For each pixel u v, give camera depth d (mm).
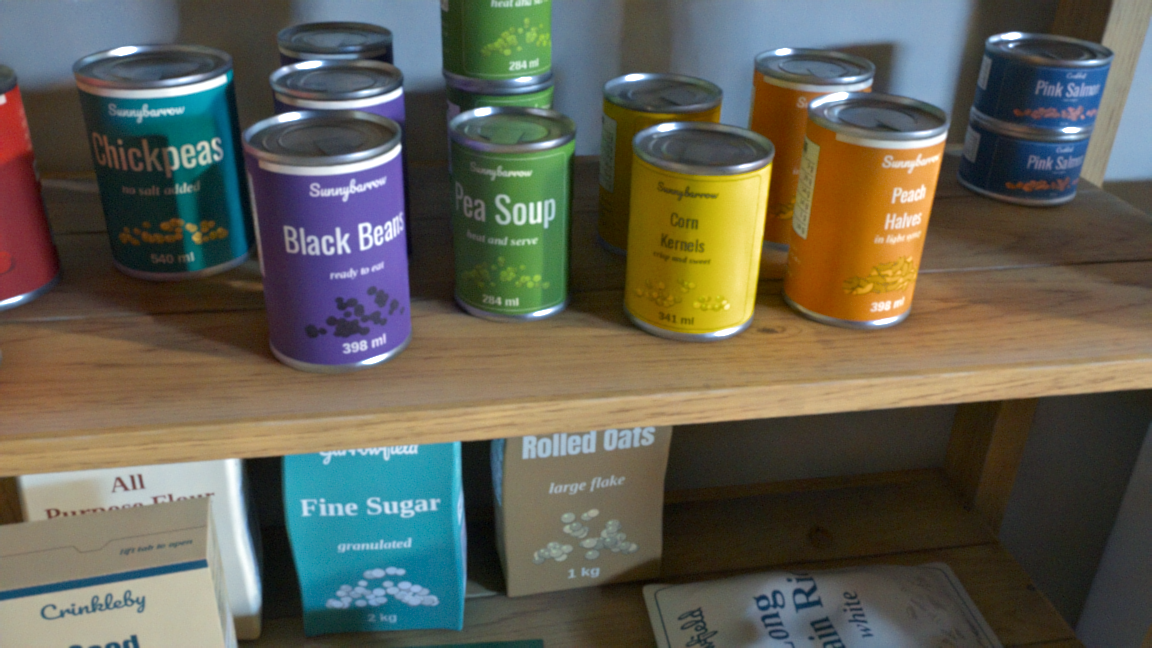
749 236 520
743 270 528
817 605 773
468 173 519
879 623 758
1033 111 697
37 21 692
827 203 533
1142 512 940
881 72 818
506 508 791
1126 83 778
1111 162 898
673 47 779
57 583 565
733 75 798
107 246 622
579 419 491
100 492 696
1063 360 533
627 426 498
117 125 540
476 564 877
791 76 594
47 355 508
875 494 978
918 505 965
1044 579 1150
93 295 566
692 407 499
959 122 852
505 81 589
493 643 699
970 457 969
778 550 904
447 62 598
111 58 581
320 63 592
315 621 791
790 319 564
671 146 529
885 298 549
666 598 826
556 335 541
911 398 521
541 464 777
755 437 977
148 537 599
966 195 742
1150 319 577
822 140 524
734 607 781
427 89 761
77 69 553
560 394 490
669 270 523
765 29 784
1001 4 808
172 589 589
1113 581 985
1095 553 1144
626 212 617
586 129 798
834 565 889
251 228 615
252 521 790
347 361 499
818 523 938
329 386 490
